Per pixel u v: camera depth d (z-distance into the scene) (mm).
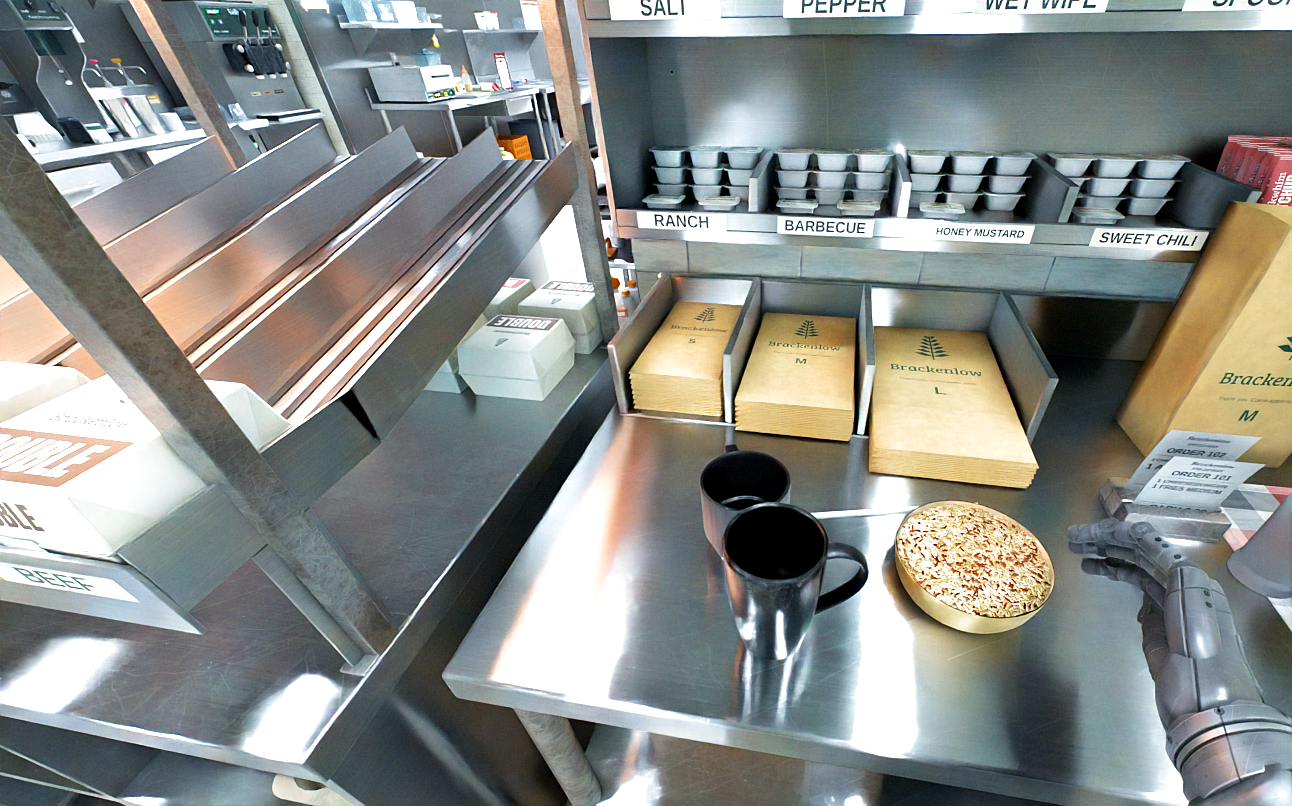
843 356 772
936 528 506
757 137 775
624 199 708
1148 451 660
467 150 730
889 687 437
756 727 413
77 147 2631
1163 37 636
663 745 763
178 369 297
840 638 472
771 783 723
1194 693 276
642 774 733
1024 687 435
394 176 788
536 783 788
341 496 624
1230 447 515
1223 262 565
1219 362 570
